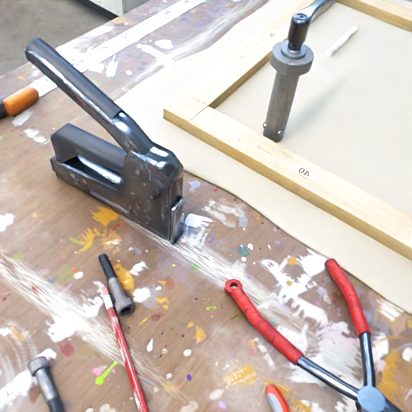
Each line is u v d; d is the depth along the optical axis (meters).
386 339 0.445
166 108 0.606
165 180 0.419
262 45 0.717
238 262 0.488
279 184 0.559
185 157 0.576
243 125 0.596
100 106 0.412
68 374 0.403
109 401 0.391
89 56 0.696
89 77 0.666
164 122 0.616
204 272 0.477
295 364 0.401
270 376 0.415
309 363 0.394
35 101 0.617
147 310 0.446
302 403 0.402
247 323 0.445
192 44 0.739
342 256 0.500
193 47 0.734
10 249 0.477
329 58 0.739
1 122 0.594
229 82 0.652
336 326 0.450
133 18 0.775
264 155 0.564
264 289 0.470
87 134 0.477
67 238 0.491
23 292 0.448
